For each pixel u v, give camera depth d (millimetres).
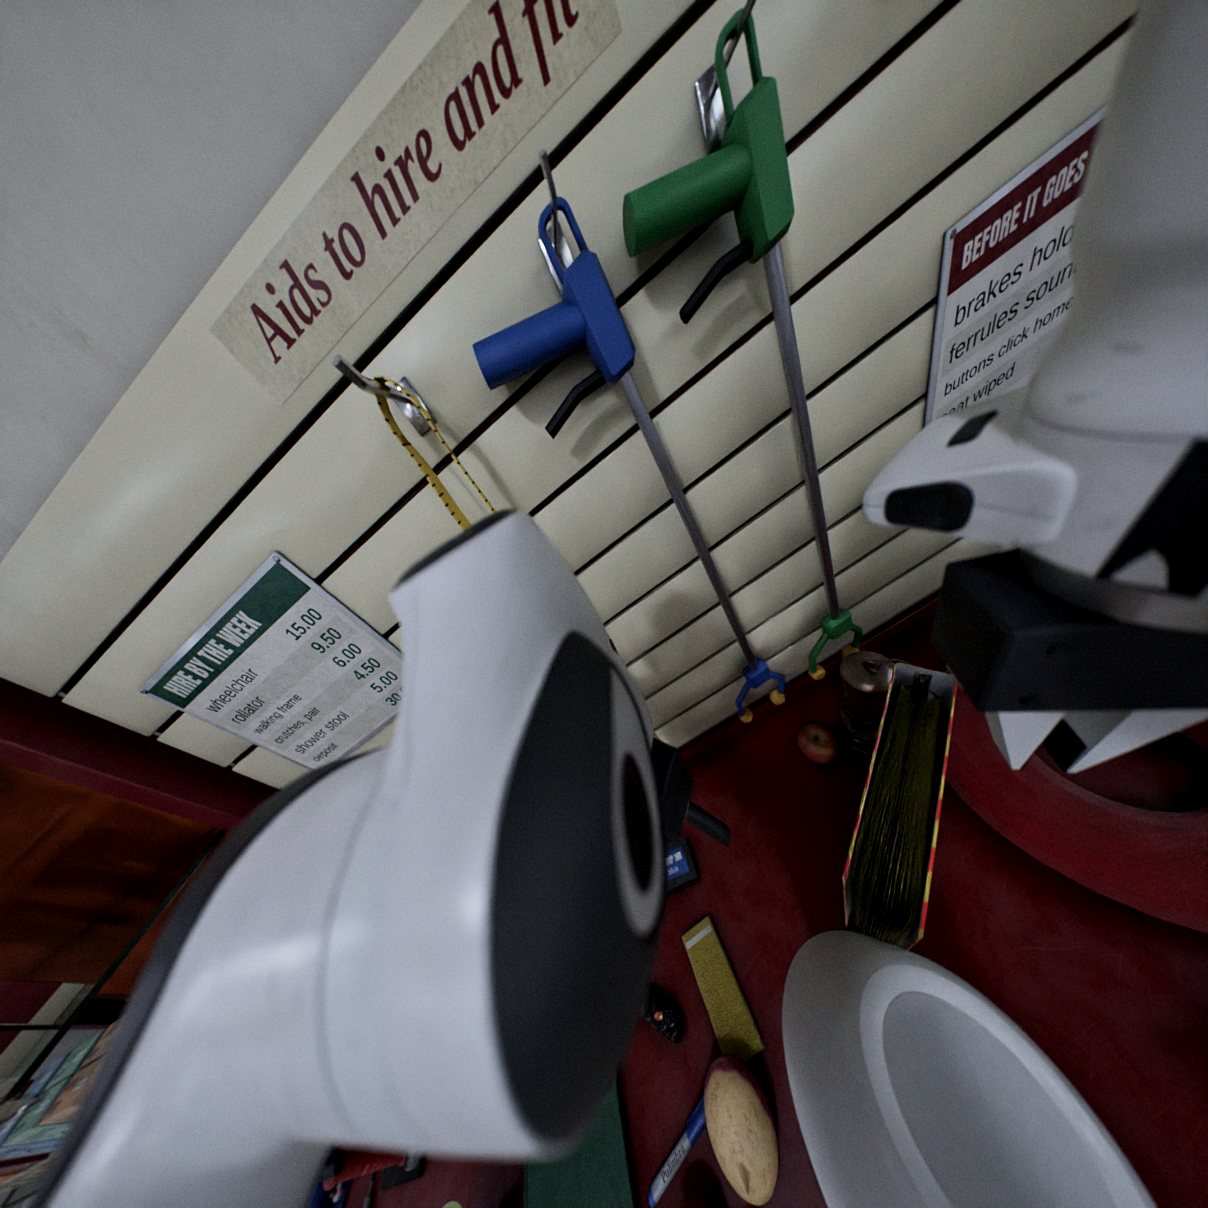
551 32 197
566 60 204
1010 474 100
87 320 233
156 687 364
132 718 383
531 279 255
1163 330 67
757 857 532
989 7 226
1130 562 85
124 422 249
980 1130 157
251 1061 61
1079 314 81
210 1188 65
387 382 270
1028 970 333
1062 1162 145
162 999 74
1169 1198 240
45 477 272
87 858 492
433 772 67
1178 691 108
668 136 229
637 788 91
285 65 196
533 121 214
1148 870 301
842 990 211
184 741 415
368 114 200
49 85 184
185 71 191
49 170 198
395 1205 658
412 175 216
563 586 129
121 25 179
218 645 353
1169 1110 258
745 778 624
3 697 339
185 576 315
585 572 402
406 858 60
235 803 463
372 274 236
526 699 82
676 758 211
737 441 355
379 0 192
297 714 423
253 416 263
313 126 210
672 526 393
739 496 390
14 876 482
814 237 275
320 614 358
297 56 196
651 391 313
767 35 214
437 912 52
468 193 225
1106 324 75
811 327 311
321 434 279
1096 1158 144
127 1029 73
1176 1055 269
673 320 287
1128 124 62
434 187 220
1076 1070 289
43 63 180
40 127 190
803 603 509
